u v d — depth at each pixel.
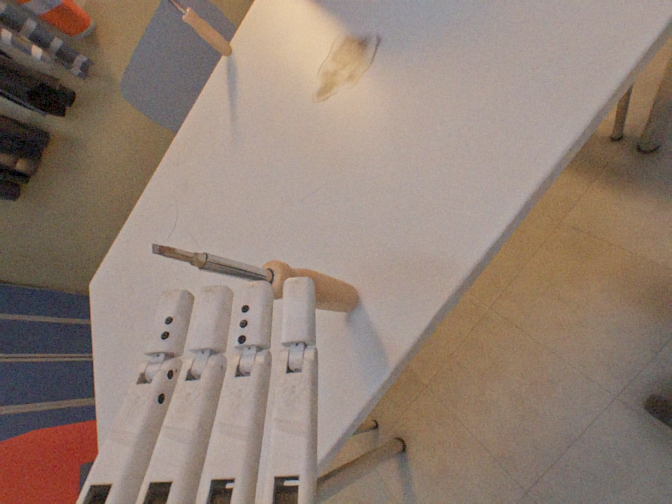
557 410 0.702
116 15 1.547
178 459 0.095
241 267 0.180
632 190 0.739
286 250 0.358
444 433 0.825
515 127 0.237
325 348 0.283
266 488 0.087
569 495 0.650
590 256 0.750
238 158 0.499
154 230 0.626
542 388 0.730
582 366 0.699
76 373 1.614
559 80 0.228
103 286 0.714
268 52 0.552
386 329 0.252
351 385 0.255
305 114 0.419
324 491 0.578
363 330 0.264
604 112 0.214
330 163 0.357
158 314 0.131
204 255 0.164
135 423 0.104
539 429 0.711
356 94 0.366
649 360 0.639
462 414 0.813
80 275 2.091
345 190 0.329
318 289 0.223
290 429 0.097
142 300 0.559
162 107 0.978
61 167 1.731
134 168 1.948
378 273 0.272
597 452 0.644
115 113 1.748
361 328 0.266
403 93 0.320
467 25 0.296
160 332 0.127
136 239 0.675
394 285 0.259
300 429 0.096
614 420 0.643
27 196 1.710
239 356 0.119
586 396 0.680
